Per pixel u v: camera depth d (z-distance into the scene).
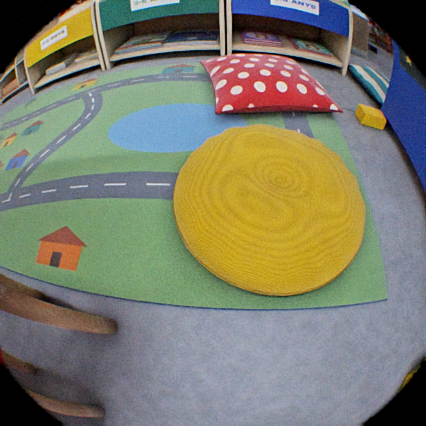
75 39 0.688
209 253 0.351
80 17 0.566
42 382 0.265
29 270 0.392
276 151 0.424
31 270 0.392
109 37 0.774
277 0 0.562
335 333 0.329
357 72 0.750
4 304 0.136
